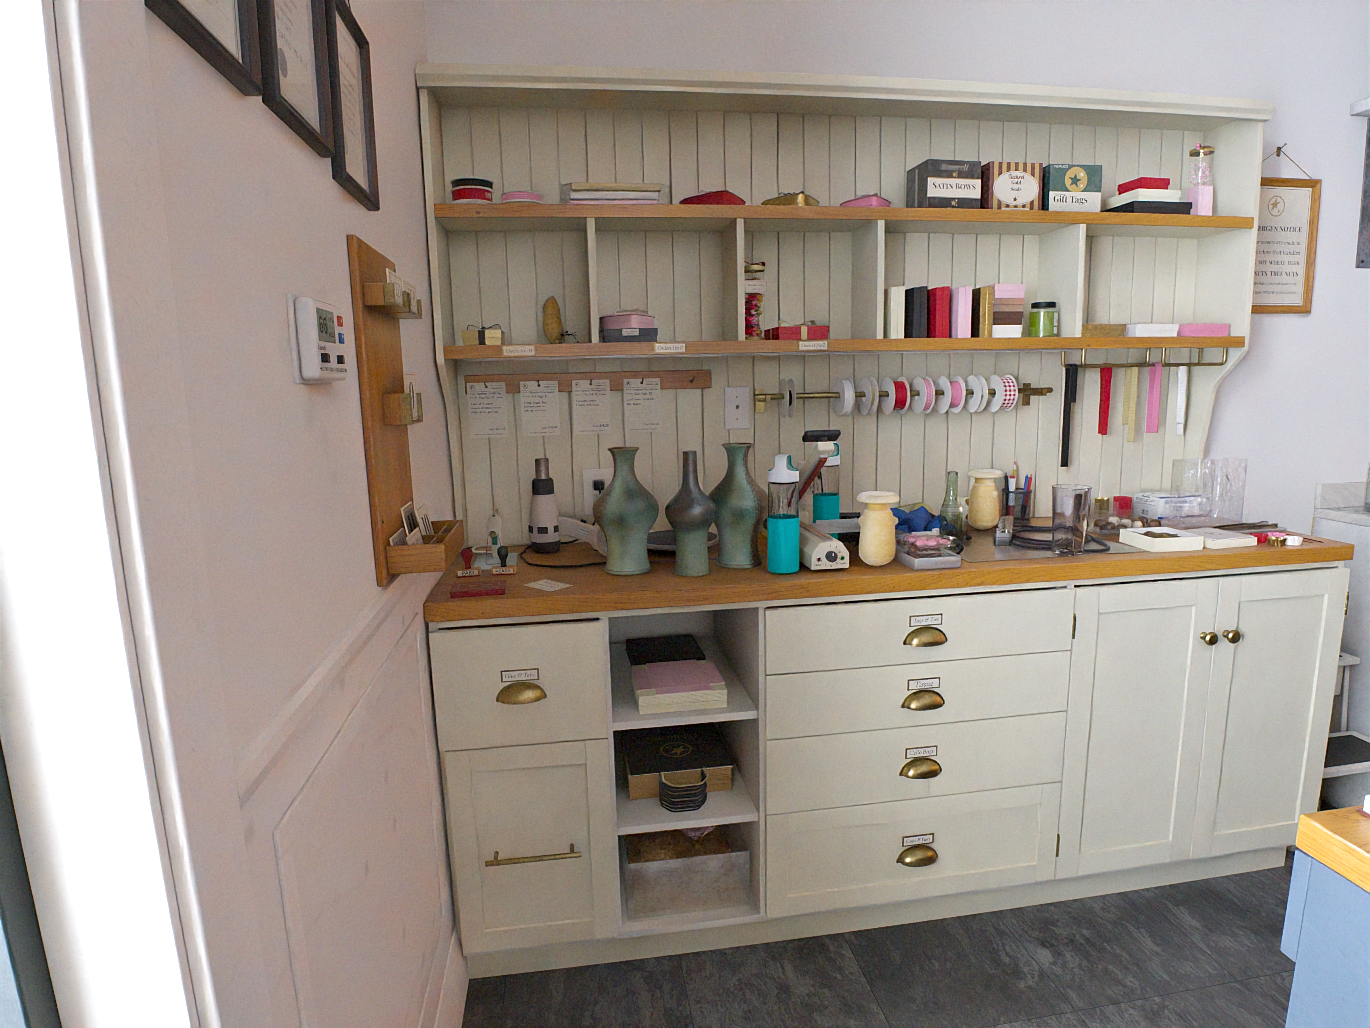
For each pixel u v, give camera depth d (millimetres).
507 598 1569
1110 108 1940
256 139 784
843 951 1829
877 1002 1671
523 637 1584
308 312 864
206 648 600
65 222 468
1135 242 2230
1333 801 2350
